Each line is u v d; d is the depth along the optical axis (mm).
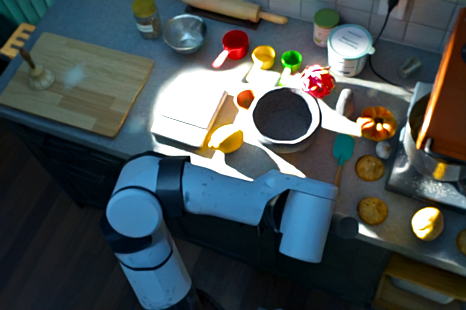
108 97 1695
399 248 1423
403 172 1455
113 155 1753
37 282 2395
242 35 1738
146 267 818
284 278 2305
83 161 1909
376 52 1703
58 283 2384
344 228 812
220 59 1679
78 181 2184
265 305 2260
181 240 2426
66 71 1758
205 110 1619
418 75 1649
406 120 1531
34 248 2471
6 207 2581
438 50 1676
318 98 1643
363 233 1435
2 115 1755
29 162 2687
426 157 1297
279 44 1752
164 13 1858
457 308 2045
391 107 1606
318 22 1654
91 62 1766
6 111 1725
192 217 2000
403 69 1622
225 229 1968
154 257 825
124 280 2364
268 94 1525
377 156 1535
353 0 1636
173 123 1617
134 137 1637
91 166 1945
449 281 1651
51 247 2466
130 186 761
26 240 2493
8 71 1800
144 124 1654
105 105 1682
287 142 1445
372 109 1569
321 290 2143
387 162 1524
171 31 1758
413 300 2073
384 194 1480
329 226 847
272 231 1763
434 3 1528
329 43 1604
